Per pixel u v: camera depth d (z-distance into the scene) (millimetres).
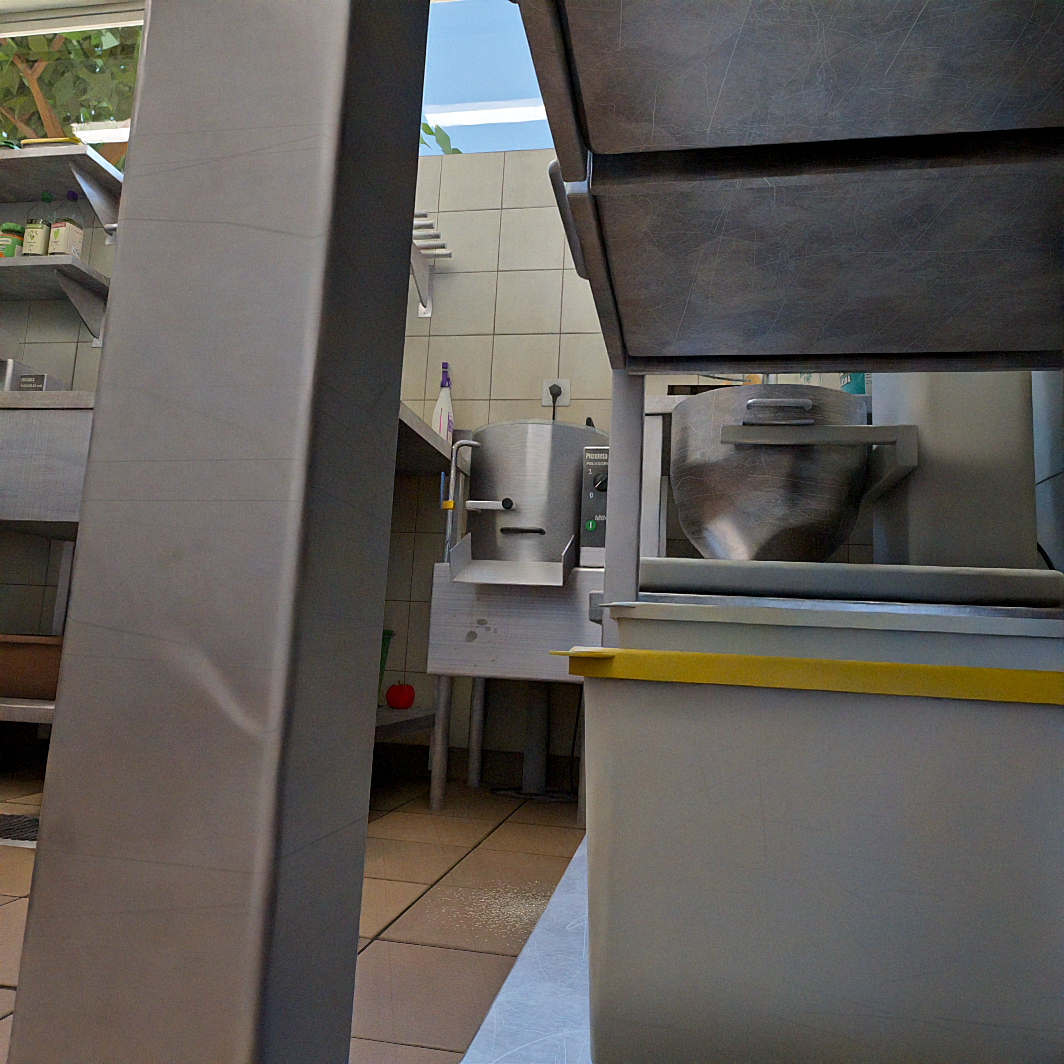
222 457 131
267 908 120
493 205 2578
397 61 161
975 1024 341
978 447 1185
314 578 131
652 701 376
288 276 133
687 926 365
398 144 163
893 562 1289
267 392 131
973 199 624
